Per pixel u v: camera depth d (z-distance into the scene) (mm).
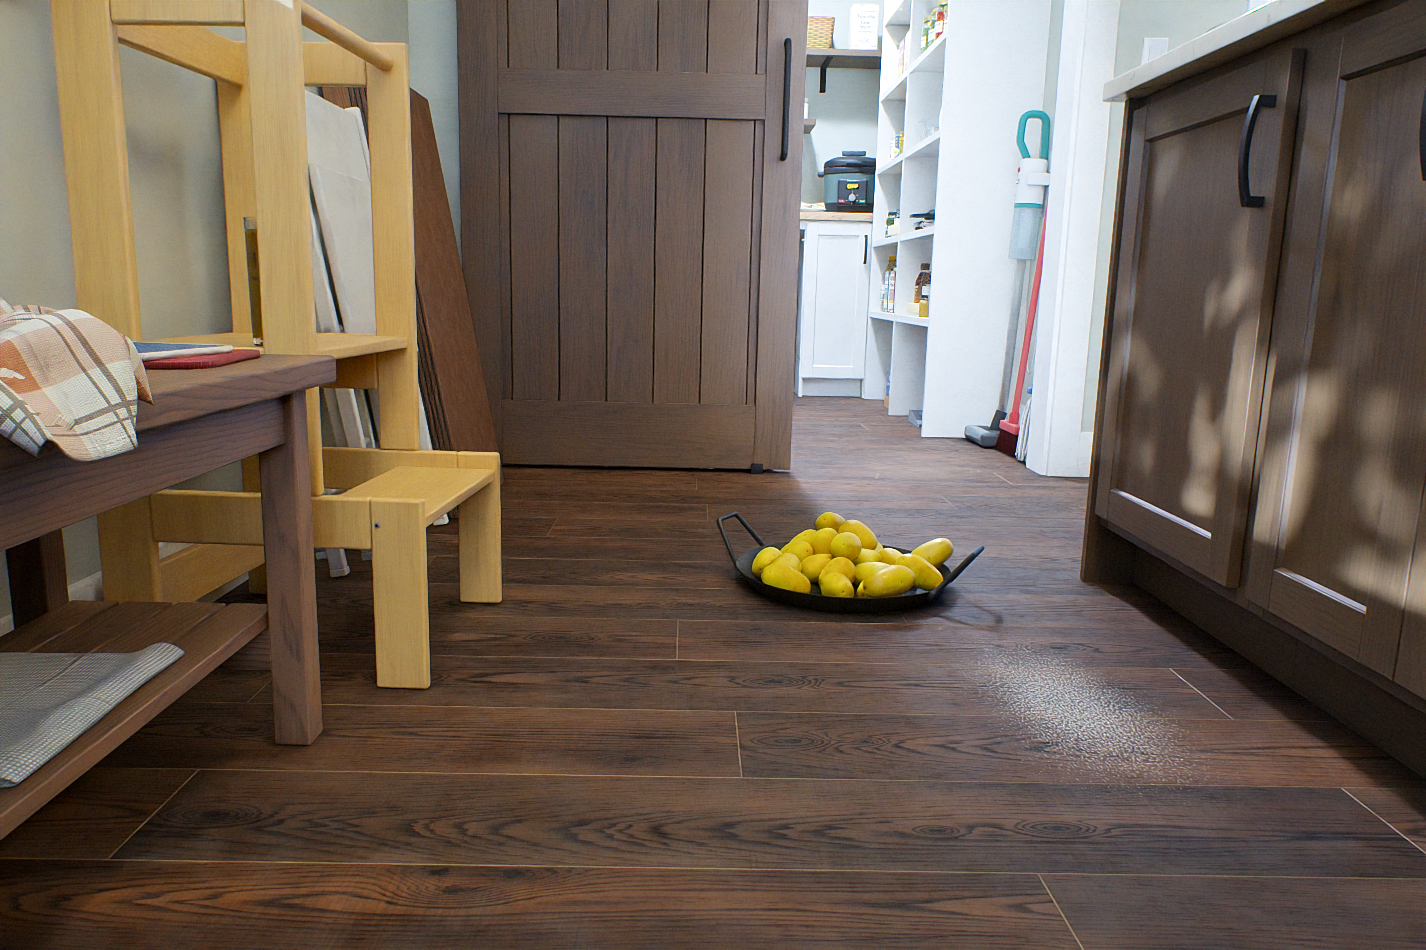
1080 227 2965
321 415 2248
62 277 1315
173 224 1592
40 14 1260
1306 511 1273
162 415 810
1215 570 1472
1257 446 1407
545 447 3016
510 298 2947
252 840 996
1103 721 1321
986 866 980
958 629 1669
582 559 2042
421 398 2250
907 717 1319
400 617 1352
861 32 5226
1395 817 1092
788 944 857
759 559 1894
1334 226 1229
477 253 2909
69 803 1057
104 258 1286
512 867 960
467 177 2870
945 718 1319
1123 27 2881
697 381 2996
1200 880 965
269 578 1161
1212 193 1520
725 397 3006
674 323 2964
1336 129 1223
